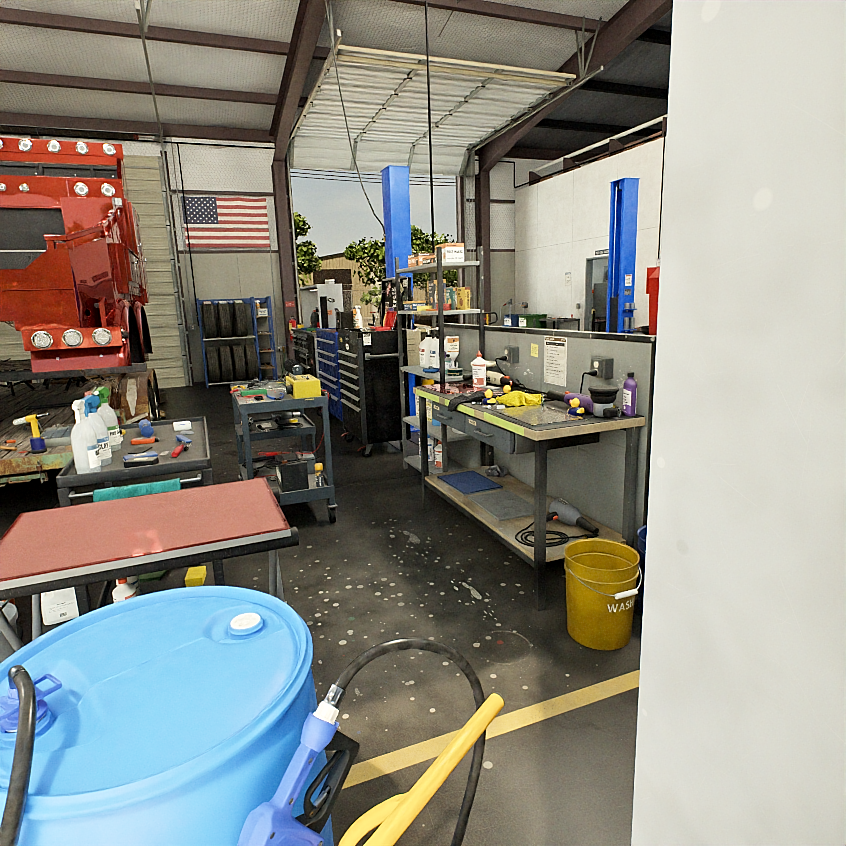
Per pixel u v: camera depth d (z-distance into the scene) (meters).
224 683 0.832
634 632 2.454
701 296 0.336
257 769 0.764
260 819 0.710
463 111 9.515
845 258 0.260
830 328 0.270
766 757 0.329
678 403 0.361
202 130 10.098
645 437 2.682
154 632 0.962
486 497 3.403
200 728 0.752
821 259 0.270
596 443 3.027
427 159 11.480
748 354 0.311
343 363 5.577
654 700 0.412
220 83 8.875
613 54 8.182
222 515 1.745
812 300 0.276
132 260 5.634
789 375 0.291
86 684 0.840
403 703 2.075
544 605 2.651
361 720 1.998
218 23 7.475
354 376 5.261
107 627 0.992
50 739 0.756
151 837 0.680
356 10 7.480
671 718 0.398
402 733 1.931
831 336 0.270
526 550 2.707
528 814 1.612
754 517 0.319
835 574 0.280
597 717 1.971
